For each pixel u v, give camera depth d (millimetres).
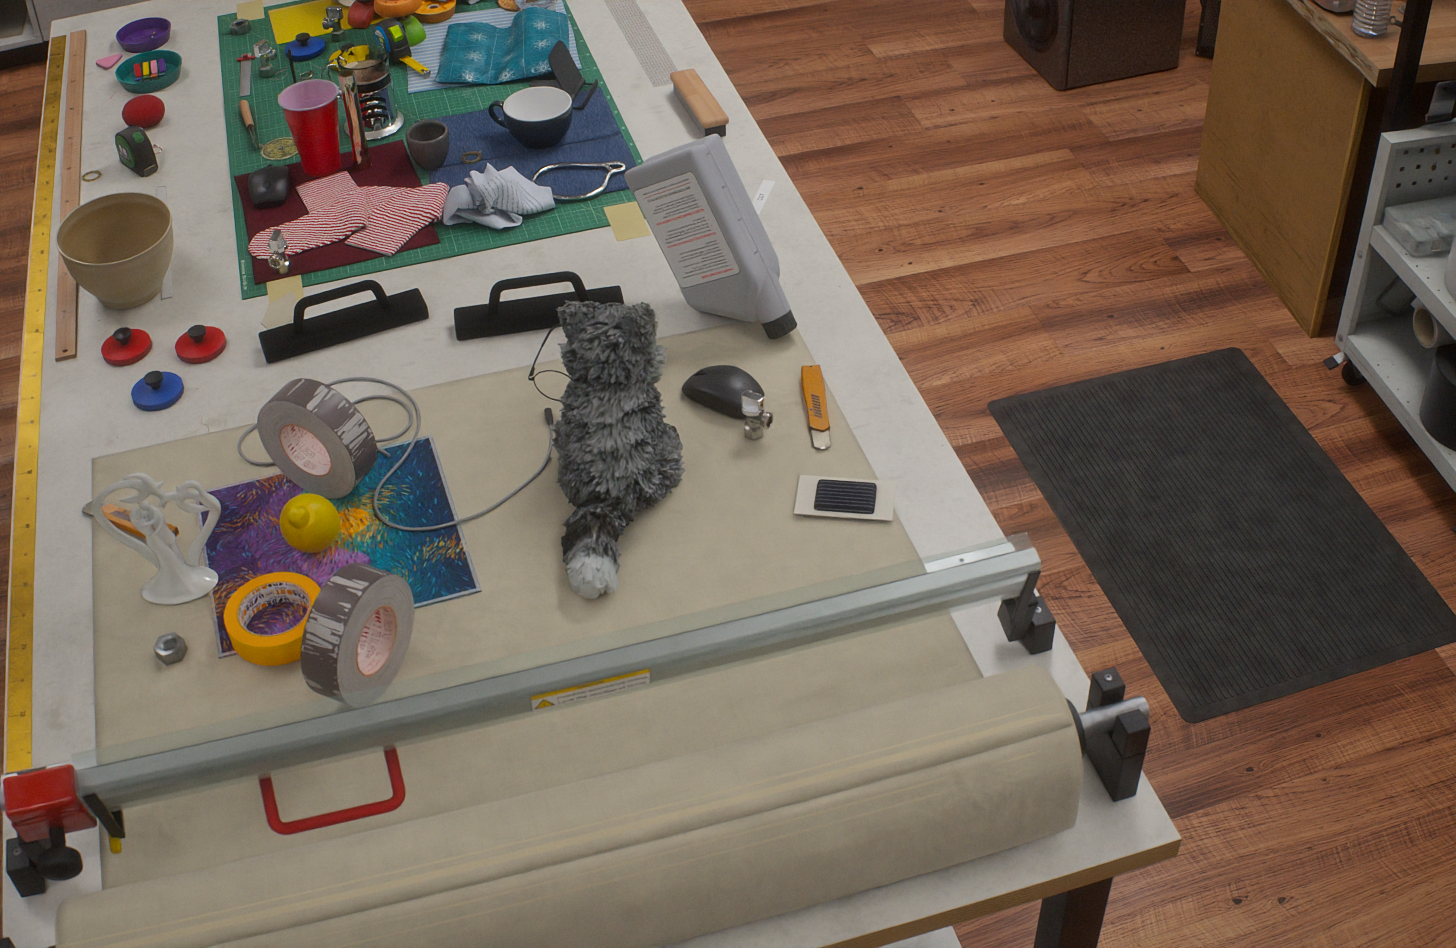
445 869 1377
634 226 2347
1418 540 3135
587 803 1423
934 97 4423
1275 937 2491
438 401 2066
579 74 2631
